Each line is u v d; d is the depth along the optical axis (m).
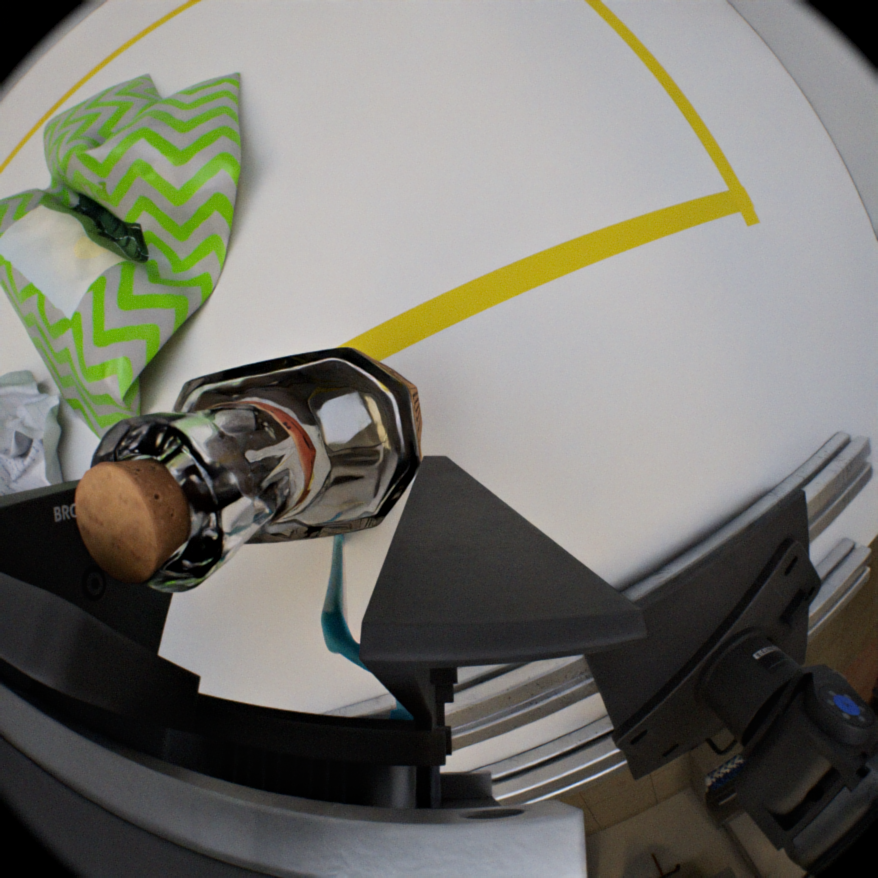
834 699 0.105
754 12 0.158
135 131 0.135
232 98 0.176
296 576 0.239
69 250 0.158
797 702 0.121
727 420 0.239
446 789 0.055
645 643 0.207
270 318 0.217
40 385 0.210
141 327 0.178
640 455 0.239
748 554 0.204
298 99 0.195
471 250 0.217
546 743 0.271
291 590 0.240
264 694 0.252
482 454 0.234
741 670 0.177
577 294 0.223
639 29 0.190
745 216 0.218
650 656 0.209
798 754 0.096
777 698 0.152
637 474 0.240
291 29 0.181
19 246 0.138
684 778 1.342
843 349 0.237
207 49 0.177
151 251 0.199
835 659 1.321
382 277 0.217
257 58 0.185
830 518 0.213
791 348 0.234
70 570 0.058
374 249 0.214
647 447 0.238
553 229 0.217
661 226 0.218
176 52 0.174
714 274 0.224
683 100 0.202
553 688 0.223
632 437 0.237
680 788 1.358
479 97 0.201
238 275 0.212
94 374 0.168
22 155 0.168
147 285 0.180
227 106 0.172
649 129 0.207
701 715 0.211
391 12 0.184
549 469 0.237
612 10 0.186
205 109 0.162
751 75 0.195
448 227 0.214
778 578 0.198
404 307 0.220
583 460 0.237
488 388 0.229
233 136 0.171
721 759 1.116
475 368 0.227
